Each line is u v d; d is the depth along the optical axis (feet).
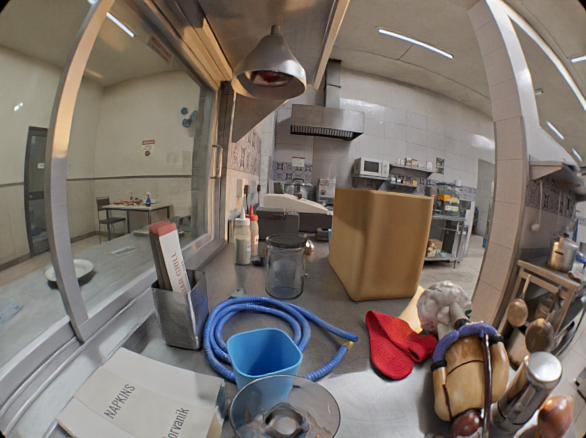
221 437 0.469
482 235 20.504
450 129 11.015
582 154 6.454
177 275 0.914
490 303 3.527
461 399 0.438
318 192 10.047
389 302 1.515
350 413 0.611
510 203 3.229
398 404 0.621
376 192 1.403
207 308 1.080
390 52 7.837
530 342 2.010
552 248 2.251
